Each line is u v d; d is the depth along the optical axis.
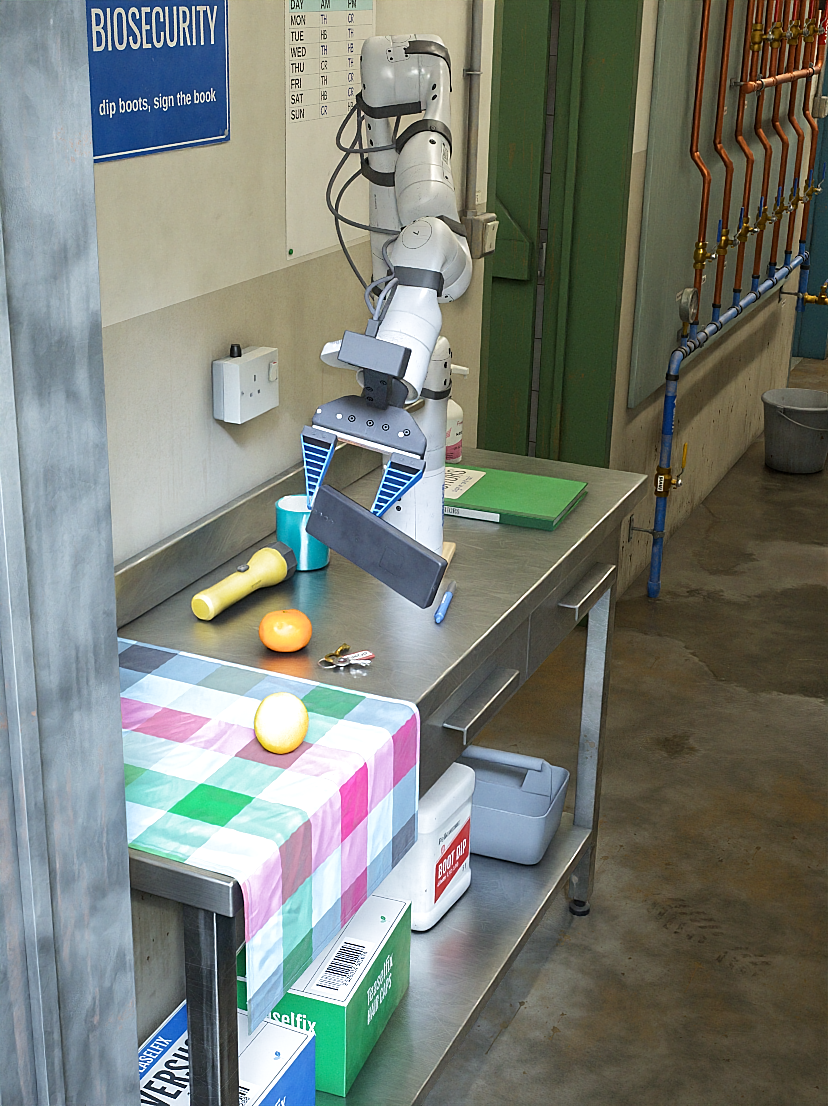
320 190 2.364
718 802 3.405
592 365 4.034
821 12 5.376
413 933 2.580
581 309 3.997
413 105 1.904
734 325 5.338
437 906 2.598
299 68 2.240
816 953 2.888
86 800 1.317
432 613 2.094
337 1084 2.198
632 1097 2.506
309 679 1.892
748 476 5.623
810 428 5.549
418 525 2.208
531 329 4.048
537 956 2.858
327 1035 2.173
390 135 1.943
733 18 4.506
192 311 2.087
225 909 1.481
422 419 2.151
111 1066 1.434
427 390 2.128
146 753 1.704
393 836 1.821
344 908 1.718
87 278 1.192
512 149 3.917
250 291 2.222
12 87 1.074
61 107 1.127
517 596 2.158
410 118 2.621
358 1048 2.230
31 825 1.227
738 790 3.458
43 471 1.182
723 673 4.034
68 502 1.219
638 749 3.629
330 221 2.413
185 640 1.991
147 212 1.949
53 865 1.288
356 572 2.229
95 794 1.329
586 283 3.968
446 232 1.721
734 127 4.753
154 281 1.990
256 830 1.558
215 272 2.124
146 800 1.609
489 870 2.765
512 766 2.938
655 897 3.050
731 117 4.694
